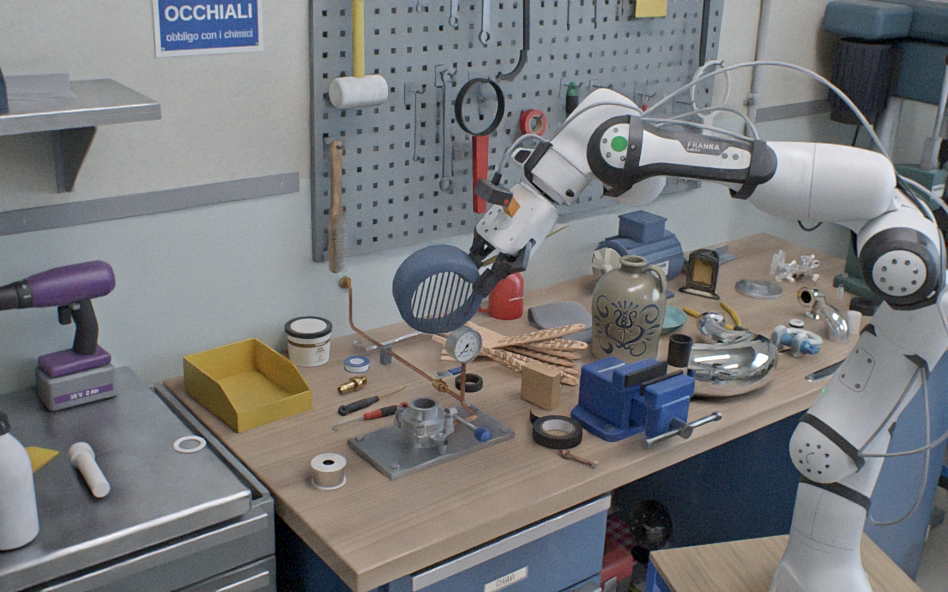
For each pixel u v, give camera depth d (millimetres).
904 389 1551
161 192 1877
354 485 1692
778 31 2806
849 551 1692
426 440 1771
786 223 3109
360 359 2098
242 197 1978
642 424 1855
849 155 1455
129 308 1915
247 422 1834
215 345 2050
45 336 1835
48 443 1670
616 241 2441
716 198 2868
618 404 1865
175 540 1531
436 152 2210
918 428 2507
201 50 1842
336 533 1568
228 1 1844
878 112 3008
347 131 2060
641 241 2443
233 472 1721
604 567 2427
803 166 1458
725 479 2632
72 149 1699
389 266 2251
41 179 1747
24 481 1393
